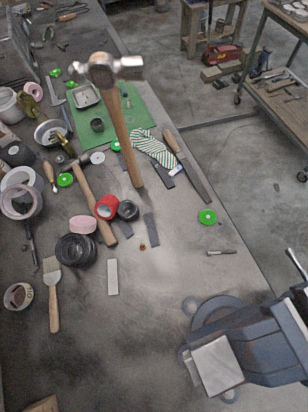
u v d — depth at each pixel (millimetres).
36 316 465
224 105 1948
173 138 629
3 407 392
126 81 275
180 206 562
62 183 601
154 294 473
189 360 339
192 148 1750
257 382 295
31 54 809
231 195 1547
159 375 407
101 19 1030
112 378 409
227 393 373
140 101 741
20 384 411
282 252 1352
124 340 437
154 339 435
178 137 663
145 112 715
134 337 438
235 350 327
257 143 1738
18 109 709
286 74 1739
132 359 421
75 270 505
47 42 966
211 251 507
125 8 2912
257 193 1542
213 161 1684
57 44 917
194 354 326
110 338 440
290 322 286
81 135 687
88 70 262
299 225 1421
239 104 1944
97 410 388
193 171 594
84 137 683
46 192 604
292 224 1427
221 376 311
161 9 2743
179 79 2145
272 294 458
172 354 422
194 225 537
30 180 568
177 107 1968
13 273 510
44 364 424
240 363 321
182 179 597
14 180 599
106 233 515
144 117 705
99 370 416
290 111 1553
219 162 1677
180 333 437
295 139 1455
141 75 265
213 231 528
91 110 736
